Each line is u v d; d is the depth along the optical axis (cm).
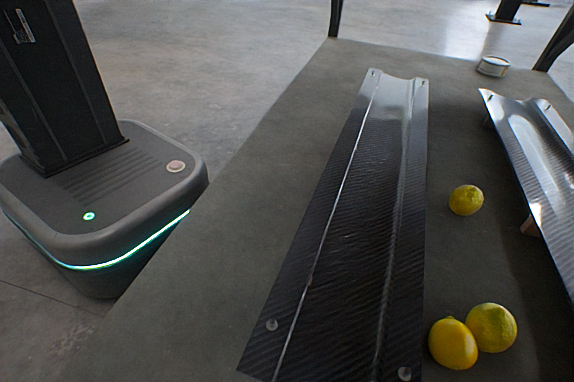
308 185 69.6
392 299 44.7
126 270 72.2
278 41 246.0
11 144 123.5
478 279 54.4
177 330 44.0
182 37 235.7
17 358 68.3
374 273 49.8
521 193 73.5
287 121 89.9
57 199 70.0
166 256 53.0
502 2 358.6
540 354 45.6
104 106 79.4
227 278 50.8
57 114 71.3
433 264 56.1
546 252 60.3
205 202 63.2
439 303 50.4
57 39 65.1
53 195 70.8
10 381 65.2
